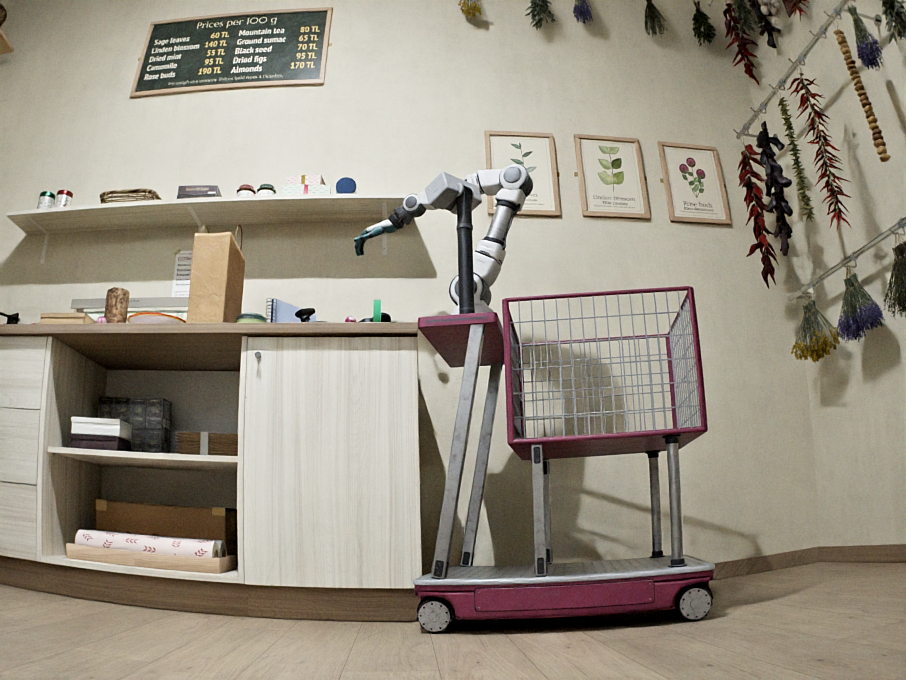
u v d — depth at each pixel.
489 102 2.950
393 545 1.921
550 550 2.138
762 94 3.018
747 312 2.798
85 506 2.172
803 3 2.458
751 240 2.895
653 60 3.118
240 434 1.965
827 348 2.373
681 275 2.811
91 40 2.893
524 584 1.664
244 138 2.799
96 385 2.348
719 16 3.270
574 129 2.953
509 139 2.897
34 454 1.867
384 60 2.967
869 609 1.307
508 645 1.492
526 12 3.124
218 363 2.397
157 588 1.851
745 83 3.150
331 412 2.008
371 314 2.642
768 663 1.028
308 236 2.704
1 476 1.831
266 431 1.973
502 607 1.654
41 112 2.760
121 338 2.038
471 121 2.914
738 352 2.744
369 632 1.700
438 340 2.028
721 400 2.681
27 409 2.071
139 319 2.064
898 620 1.116
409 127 2.879
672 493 1.697
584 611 1.622
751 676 0.963
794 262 2.845
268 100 2.860
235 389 2.495
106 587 1.828
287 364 2.033
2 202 2.619
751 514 2.564
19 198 2.632
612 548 2.485
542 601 1.643
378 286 2.675
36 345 1.961
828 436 2.554
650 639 1.425
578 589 1.637
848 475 2.385
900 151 2.015
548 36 3.092
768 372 2.734
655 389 2.667
